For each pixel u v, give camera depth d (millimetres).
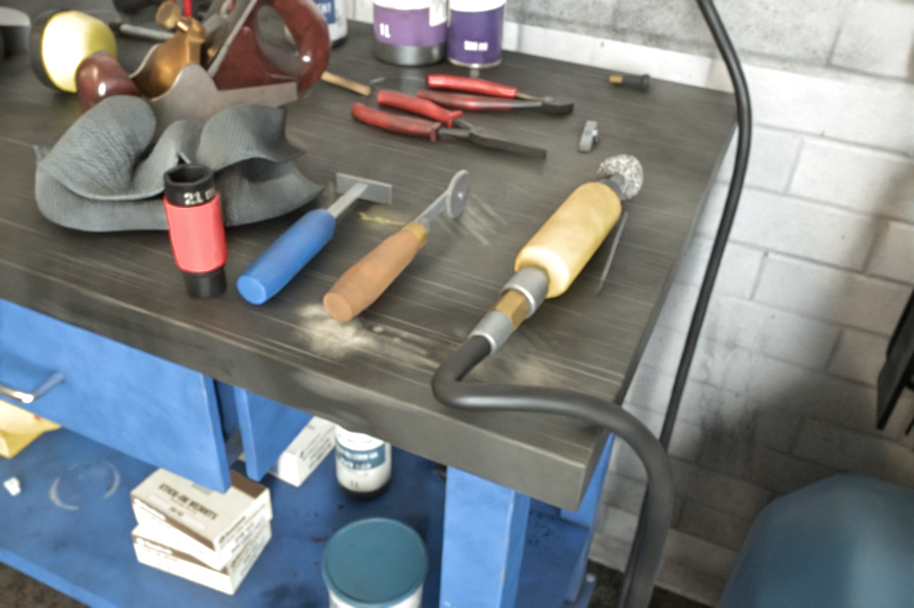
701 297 927
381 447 1180
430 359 493
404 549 1054
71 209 573
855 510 790
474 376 483
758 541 859
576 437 445
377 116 755
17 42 877
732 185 855
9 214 608
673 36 881
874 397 1011
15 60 861
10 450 1263
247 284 519
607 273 579
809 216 923
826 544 773
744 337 1042
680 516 1258
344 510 1216
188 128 617
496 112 806
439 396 432
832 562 753
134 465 1269
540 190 677
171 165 579
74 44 748
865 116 843
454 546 592
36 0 1031
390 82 858
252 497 1078
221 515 1052
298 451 1218
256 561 1137
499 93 828
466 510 563
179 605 1077
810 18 816
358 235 606
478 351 463
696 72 891
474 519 565
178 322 513
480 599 614
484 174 696
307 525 1191
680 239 622
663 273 583
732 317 1034
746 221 958
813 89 850
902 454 1037
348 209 637
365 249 591
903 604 706
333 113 786
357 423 489
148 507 1066
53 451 1285
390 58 896
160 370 639
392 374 481
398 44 883
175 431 679
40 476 1243
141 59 880
